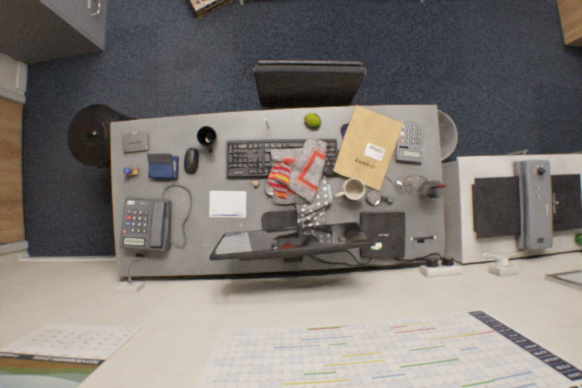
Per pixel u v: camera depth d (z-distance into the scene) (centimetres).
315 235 123.7
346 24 225.1
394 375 63.5
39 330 90.1
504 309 91.5
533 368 57.7
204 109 225.1
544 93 225.1
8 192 209.4
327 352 76.5
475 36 225.1
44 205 225.1
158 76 225.1
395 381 61.2
